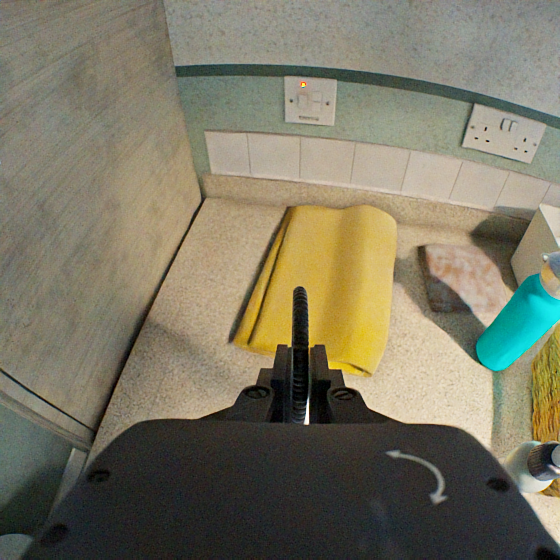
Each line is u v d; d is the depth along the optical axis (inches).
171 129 22.59
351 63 18.75
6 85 9.13
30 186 11.73
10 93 9.42
